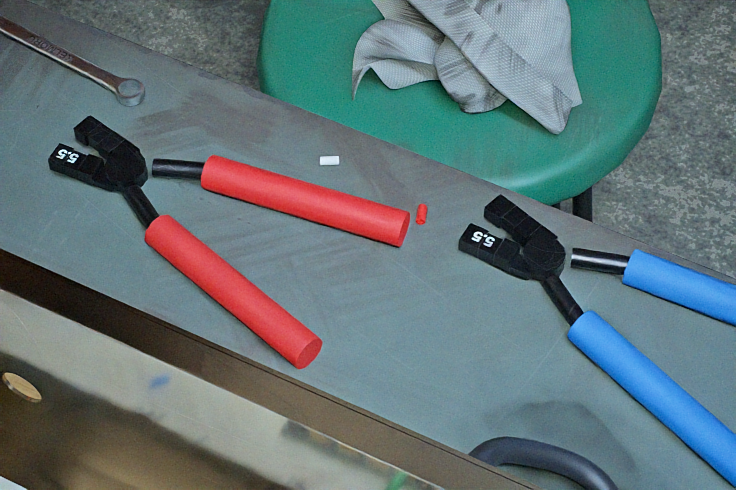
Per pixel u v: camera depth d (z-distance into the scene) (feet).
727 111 6.729
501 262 2.927
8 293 2.206
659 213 6.434
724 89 6.797
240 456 2.365
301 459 2.278
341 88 4.334
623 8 4.493
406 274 2.956
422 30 4.433
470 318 2.902
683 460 2.739
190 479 2.512
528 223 2.960
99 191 3.067
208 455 2.415
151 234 2.944
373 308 2.915
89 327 2.172
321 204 2.974
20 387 2.754
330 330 2.889
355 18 4.477
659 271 2.880
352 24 4.465
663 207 6.451
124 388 2.379
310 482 2.320
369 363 2.850
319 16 4.482
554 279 2.889
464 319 2.900
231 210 3.040
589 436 2.764
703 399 2.805
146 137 3.141
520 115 4.278
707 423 2.706
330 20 4.474
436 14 4.174
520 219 2.966
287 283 2.946
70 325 2.307
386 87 4.335
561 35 4.147
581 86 4.334
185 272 2.917
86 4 7.091
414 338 2.878
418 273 2.957
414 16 4.466
